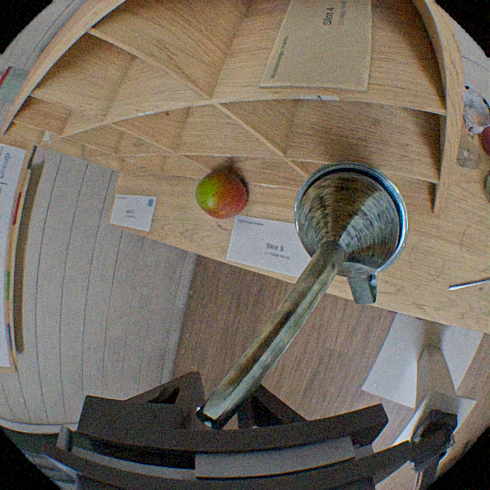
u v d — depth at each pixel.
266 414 0.100
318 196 0.212
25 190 0.815
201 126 0.546
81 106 0.380
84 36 0.320
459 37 0.213
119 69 0.412
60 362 1.112
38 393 0.971
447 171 0.266
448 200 0.457
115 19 0.166
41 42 0.455
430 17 0.078
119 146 0.704
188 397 0.089
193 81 0.265
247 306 1.587
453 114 0.158
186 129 0.568
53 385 1.064
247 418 0.092
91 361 1.276
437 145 0.314
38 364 0.995
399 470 0.912
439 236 0.463
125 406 0.069
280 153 0.432
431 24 0.093
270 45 0.260
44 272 1.020
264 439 0.061
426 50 0.167
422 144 0.327
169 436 0.061
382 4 0.189
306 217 0.219
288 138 0.440
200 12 0.237
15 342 0.884
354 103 0.387
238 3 0.275
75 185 1.082
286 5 0.258
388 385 1.112
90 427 0.059
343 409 1.215
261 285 1.559
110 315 1.358
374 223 0.190
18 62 0.524
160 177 0.886
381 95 0.195
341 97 0.218
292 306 0.132
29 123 0.470
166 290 1.661
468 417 0.775
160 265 1.590
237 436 0.062
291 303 0.134
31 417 0.887
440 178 0.296
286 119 0.424
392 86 0.189
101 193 1.203
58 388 1.090
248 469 0.054
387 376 1.125
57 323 1.096
